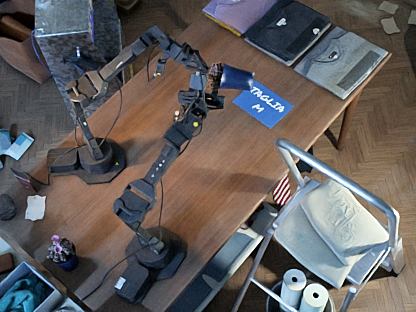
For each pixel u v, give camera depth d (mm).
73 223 2235
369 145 3204
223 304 2812
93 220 2237
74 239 2202
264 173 2298
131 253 2152
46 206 2278
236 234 2809
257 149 2354
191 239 2176
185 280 2100
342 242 1957
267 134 2387
